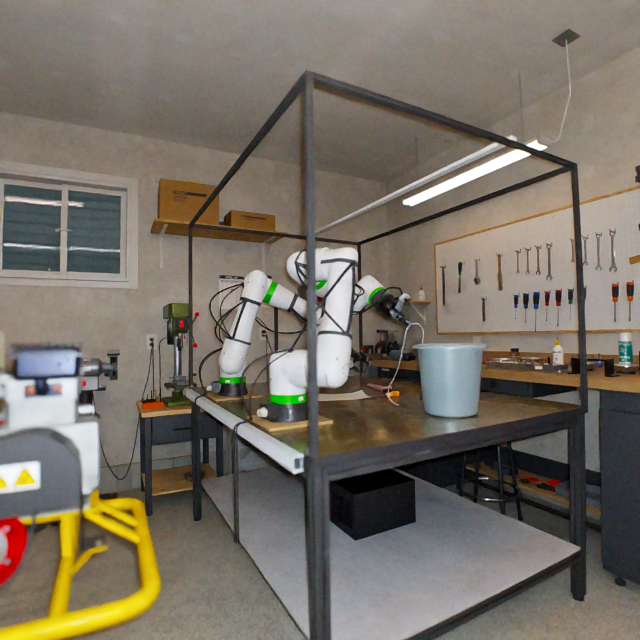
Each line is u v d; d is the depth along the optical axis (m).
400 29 2.021
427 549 1.639
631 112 2.159
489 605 1.335
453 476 2.802
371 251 4.039
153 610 1.612
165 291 3.115
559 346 2.461
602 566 1.844
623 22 1.944
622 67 2.192
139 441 2.984
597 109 2.320
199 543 2.161
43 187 2.845
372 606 1.293
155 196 3.106
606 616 1.507
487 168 2.515
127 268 2.994
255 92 2.551
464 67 2.324
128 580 1.819
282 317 3.563
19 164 2.683
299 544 1.701
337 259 1.459
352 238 3.940
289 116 2.849
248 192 3.462
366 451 1.105
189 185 2.904
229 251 3.364
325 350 1.359
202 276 3.252
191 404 2.484
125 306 2.978
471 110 2.790
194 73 2.343
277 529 1.839
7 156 2.662
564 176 2.508
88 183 2.894
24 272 2.774
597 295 2.313
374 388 2.327
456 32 2.041
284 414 1.424
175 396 2.895
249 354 3.409
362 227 4.000
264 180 3.535
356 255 1.485
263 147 3.321
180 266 3.175
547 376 1.915
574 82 2.438
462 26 1.999
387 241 4.138
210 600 1.680
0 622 1.515
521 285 2.760
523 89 2.537
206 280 3.266
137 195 3.033
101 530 2.304
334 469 1.066
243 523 1.902
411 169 3.819
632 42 2.085
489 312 2.998
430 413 1.528
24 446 0.736
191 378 2.490
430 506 2.055
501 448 2.864
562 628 1.458
